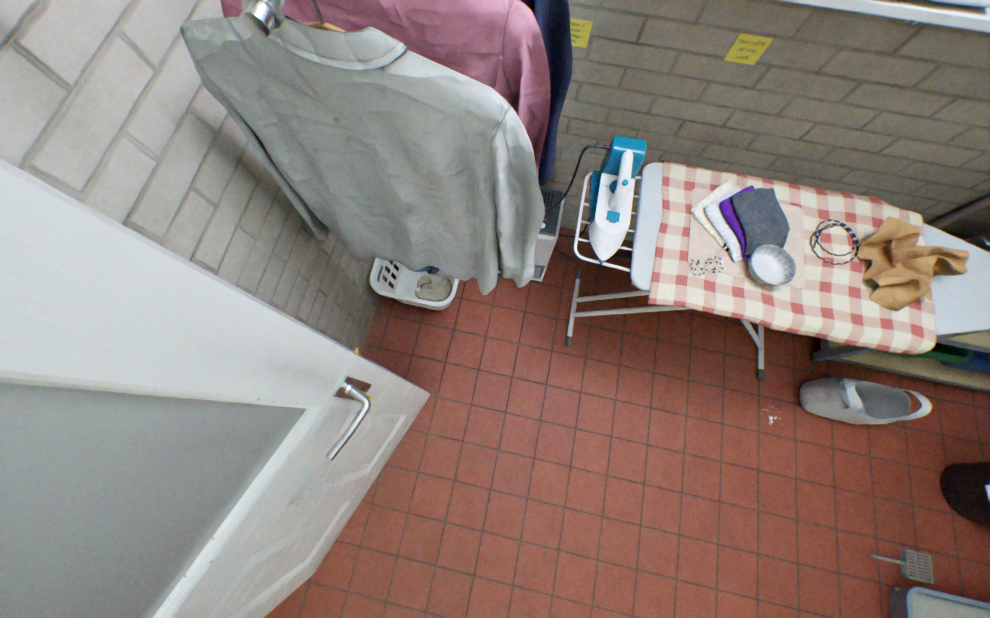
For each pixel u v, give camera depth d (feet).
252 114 2.097
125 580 1.714
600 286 6.406
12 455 1.008
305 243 3.868
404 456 5.619
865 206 3.594
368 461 4.570
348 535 5.317
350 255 4.944
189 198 2.457
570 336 6.077
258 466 2.265
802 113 3.755
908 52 3.070
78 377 0.983
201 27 1.689
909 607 4.786
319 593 5.116
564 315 6.256
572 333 6.168
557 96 2.834
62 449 1.122
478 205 2.412
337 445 2.519
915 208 4.582
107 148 1.937
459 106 1.670
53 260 0.807
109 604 1.704
